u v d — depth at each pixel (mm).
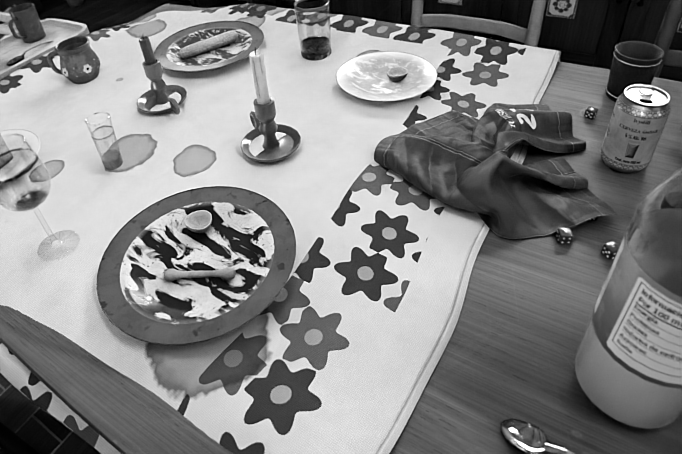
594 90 906
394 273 632
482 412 485
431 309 584
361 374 530
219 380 537
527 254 632
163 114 1011
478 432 471
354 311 594
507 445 458
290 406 506
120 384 553
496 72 981
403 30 1148
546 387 496
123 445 498
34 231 769
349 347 557
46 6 4080
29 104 1113
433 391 508
